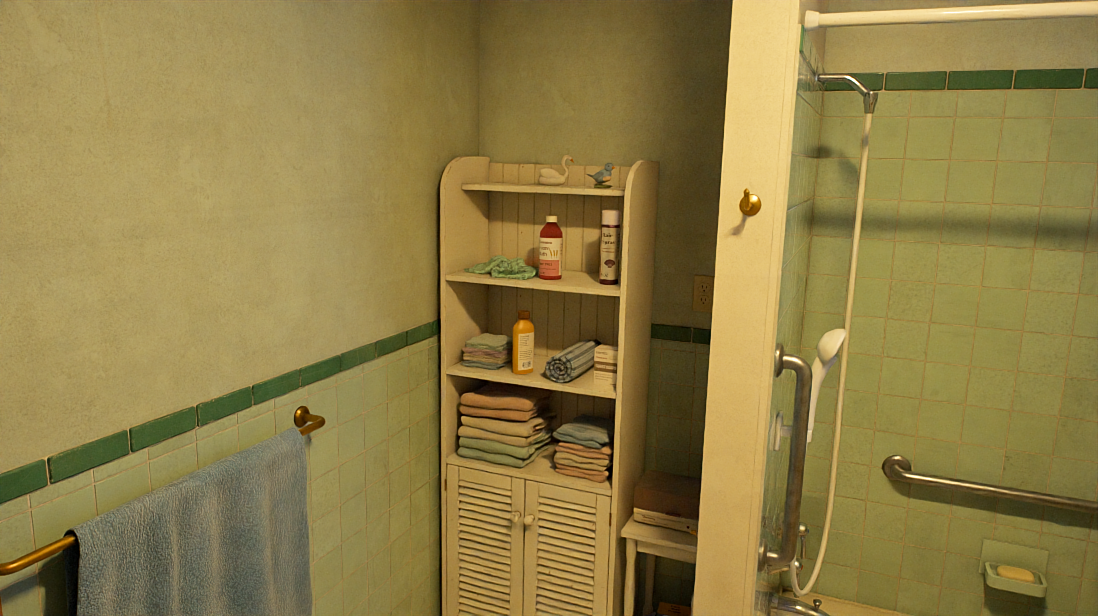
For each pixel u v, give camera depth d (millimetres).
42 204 1211
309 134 1769
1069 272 1941
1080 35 1857
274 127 1664
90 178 1282
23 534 1225
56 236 1237
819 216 2152
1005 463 2072
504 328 2594
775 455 1730
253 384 1668
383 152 2044
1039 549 2068
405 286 2205
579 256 2444
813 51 1602
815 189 2145
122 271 1354
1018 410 2039
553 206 2450
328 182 1847
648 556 2471
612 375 2217
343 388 1967
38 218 1207
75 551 1253
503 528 2394
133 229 1366
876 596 2268
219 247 1553
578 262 2449
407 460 2291
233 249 1588
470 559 2460
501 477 2359
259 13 1593
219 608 1532
